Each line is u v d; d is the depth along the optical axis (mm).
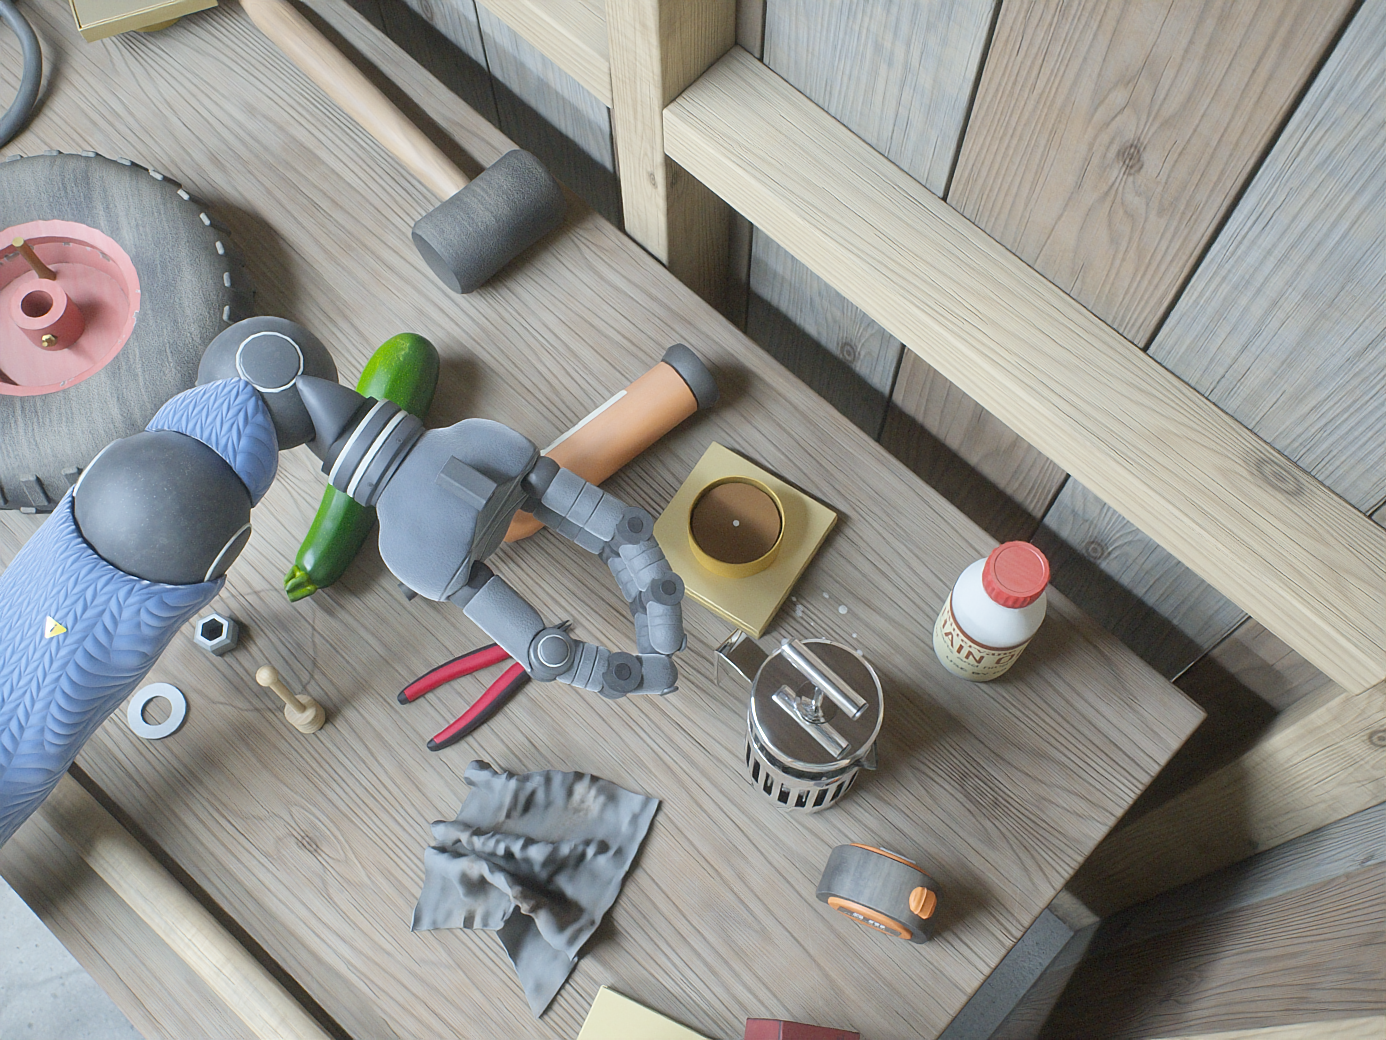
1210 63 675
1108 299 860
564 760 970
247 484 824
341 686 989
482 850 917
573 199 1119
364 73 1160
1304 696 1037
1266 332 781
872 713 828
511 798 936
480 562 858
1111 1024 1173
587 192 1314
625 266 1099
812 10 866
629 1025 898
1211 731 1187
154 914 913
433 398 1062
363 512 997
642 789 963
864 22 838
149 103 1152
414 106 1149
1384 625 810
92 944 933
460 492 829
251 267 1101
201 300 1005
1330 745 960
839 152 919
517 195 1053
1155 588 1078
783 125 927
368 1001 919
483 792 957
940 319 878
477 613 849
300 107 1150
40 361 1026
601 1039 895
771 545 982
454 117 1146
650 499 1033
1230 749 1148
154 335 994
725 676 956
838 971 922
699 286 1186
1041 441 884
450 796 962
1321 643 824
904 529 1024
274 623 1004
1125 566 1086
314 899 941
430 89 1155
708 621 1002
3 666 793
